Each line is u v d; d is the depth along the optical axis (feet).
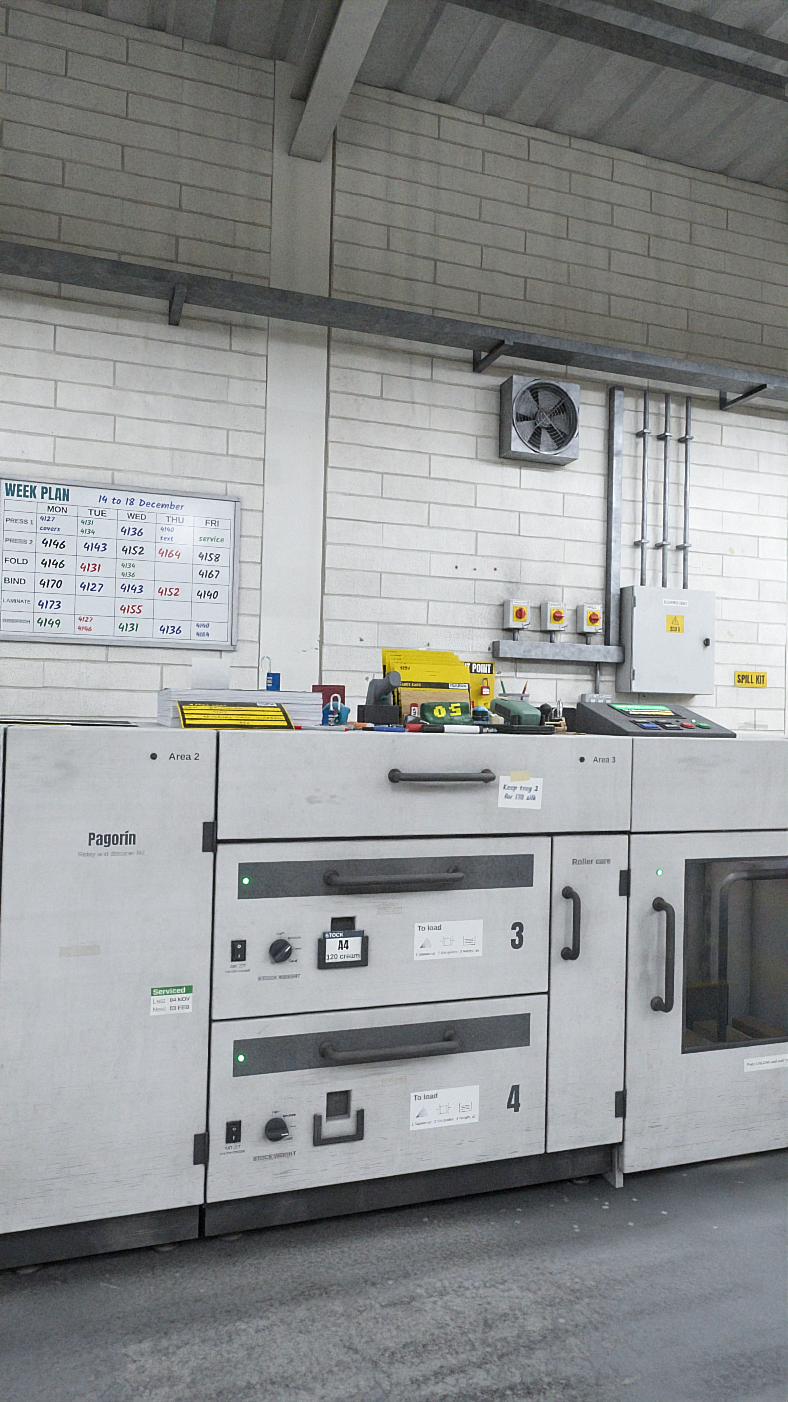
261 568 12.371
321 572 12.622
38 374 11.476
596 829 6.347
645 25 7.566
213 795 5.524
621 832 6.571
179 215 12.058
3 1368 4.601
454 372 13.300
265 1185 5.599
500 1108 6.112
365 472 12.851
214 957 5.518
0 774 5.143
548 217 13.824
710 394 14.739
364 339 12.863
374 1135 5.827
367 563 12.843
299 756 5.676
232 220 12.292
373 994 5.835
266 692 6.246
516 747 6.156
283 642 12.430
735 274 14.925
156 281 10.929
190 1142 5.457
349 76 10.929
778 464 15.160
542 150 13.803
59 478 11.542
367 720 7.010
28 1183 5.167
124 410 11.807
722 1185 6.580
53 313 11.541
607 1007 6.383
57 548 11.510
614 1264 5.600
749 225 15.023
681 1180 6.637
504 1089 6.123
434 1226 5.965
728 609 14.809
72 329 11.613
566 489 13.876
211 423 12.165
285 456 12.466
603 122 13.790
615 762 6.402
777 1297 5.318
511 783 6.139
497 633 13.479
